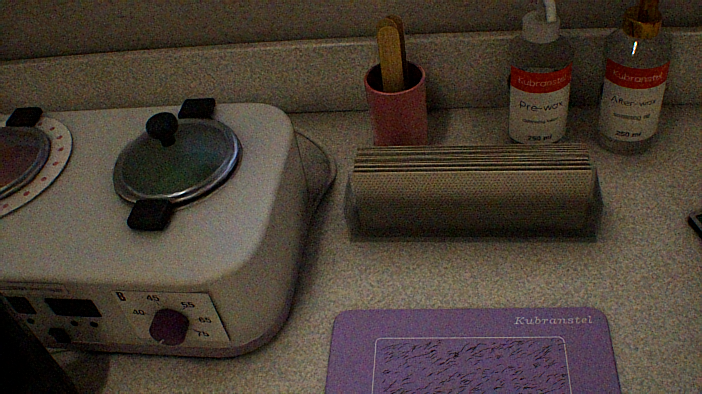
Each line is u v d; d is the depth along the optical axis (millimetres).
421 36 696
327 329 563
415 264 599
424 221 615
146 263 499
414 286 582
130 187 582
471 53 694
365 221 625
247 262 493
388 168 583
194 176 627
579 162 556
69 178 585
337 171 700
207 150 622
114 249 514
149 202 527
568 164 559
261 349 557
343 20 704
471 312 550
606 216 607
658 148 660
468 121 729
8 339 444
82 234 531
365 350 538
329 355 541
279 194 547
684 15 645
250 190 540
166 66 756
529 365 508
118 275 494
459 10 678
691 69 669
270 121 601
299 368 539
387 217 617
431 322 549
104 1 722
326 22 708
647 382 487
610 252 578
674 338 509
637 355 504
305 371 537
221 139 597
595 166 654
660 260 564
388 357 531
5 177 642
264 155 569
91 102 808
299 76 743
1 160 655
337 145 730
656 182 628
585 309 536
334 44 709
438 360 523
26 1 733
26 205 567
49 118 652
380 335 546
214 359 556
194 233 514
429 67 713
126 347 557
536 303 552
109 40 759
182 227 521
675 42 651
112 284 495
